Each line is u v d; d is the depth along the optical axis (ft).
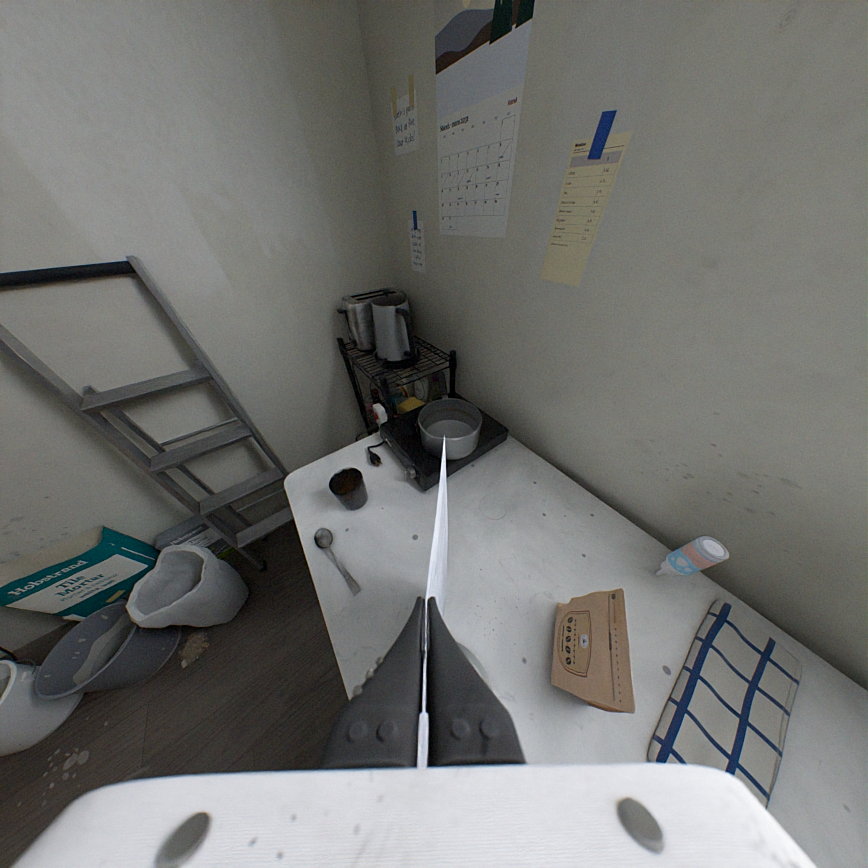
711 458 1.503
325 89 2.279
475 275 2.363
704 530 1.708
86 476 2.808
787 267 1.022
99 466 2.826
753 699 1.233
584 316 1.736
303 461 4.454
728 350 1.255
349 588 1.688
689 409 1.486
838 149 0.848
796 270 1.009
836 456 1.128
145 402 2.753
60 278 1.957
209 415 3.187
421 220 2.631
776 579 1.502
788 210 0.967
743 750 1.122
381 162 2.744
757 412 1.267
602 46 1.161
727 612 1.467
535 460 2.464
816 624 1.442
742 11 0.877
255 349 3.082
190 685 3.070
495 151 1.737
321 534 1.966
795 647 1.398
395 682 0.241
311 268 2.960
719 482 1.522
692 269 1.235
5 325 1.994
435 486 2.276
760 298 1.109
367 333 3.103
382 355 2.880
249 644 3.343
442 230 2.450
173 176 2.066
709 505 1.619
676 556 1.479
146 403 2.762
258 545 4.333
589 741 1.180
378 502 2.172
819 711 1.224
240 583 3.585
